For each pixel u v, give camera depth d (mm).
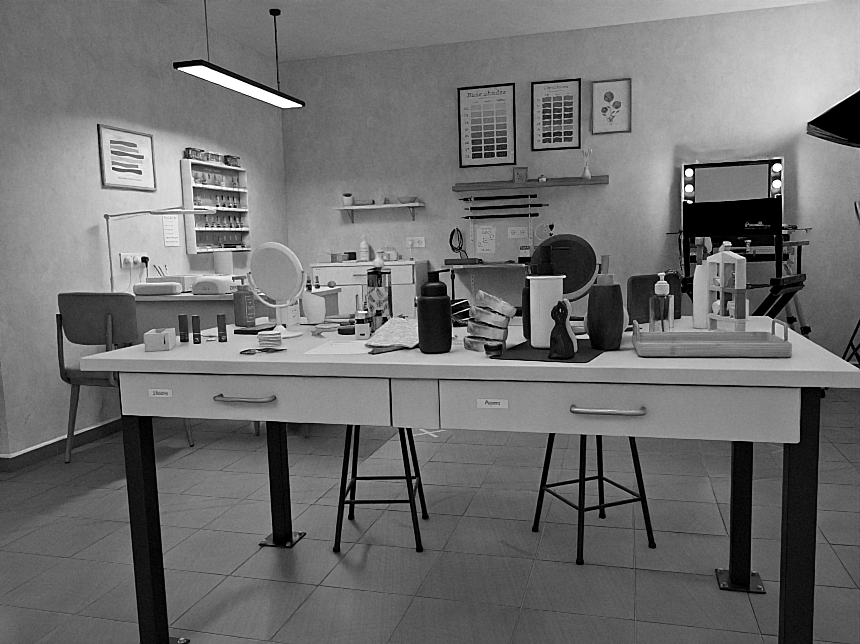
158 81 4287
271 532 2481
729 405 1265
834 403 4062
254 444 3596
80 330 3206
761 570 2088
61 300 3246
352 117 5642
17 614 1970
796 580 1311
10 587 2132
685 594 1963
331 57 5630
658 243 5131
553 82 5178
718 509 2561
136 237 4095
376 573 2147
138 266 4058
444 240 5558
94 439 3760
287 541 2386
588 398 1331
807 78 4750
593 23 4985
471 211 5459
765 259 4330
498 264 5164
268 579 2130
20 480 3140
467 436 3618
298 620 1891
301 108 5749
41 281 3433
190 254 4601
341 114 5664
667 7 4686
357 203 5562
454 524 2500
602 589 2006
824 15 4680
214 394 1551
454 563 2197
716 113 4926
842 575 2042
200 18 4607
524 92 5259
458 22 4865
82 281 3690
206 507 2740
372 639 1789
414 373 1402
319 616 1908
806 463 1283
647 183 5103
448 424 1413
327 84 5665
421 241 5607
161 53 4314
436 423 1421
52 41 3498
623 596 1963
